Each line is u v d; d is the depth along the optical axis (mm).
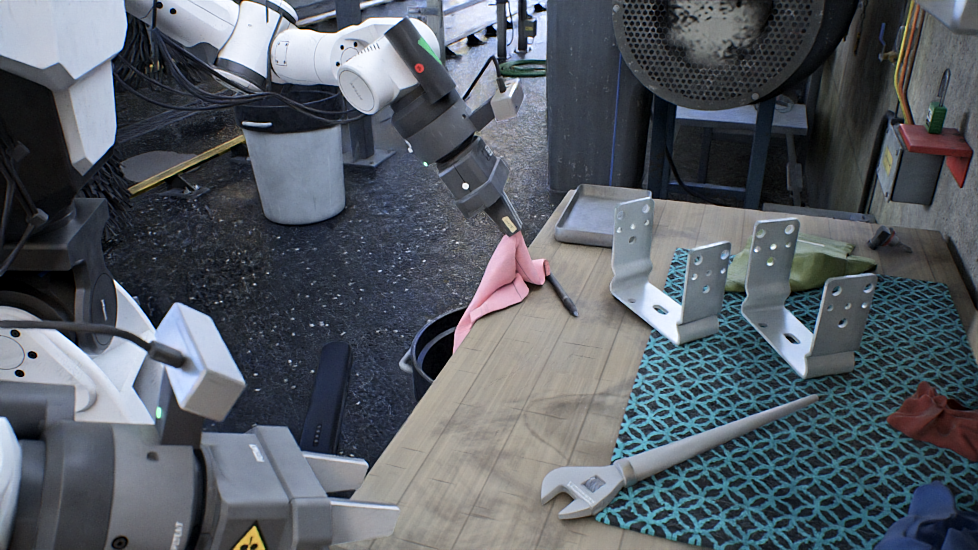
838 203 2458
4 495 343
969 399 752
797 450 689
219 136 4671
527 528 618
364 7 9450
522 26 6818
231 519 398
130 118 5122
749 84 1891
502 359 844
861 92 2293
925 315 902
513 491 657
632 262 955
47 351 717
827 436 707
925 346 840
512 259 943
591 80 2180
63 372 731
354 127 4080
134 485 373
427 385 1569
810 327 882
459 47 7205
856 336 766
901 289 961
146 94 5757
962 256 1062
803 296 950
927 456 677
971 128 1105
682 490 647
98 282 780
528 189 3722
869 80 2166
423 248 3127
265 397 2216
